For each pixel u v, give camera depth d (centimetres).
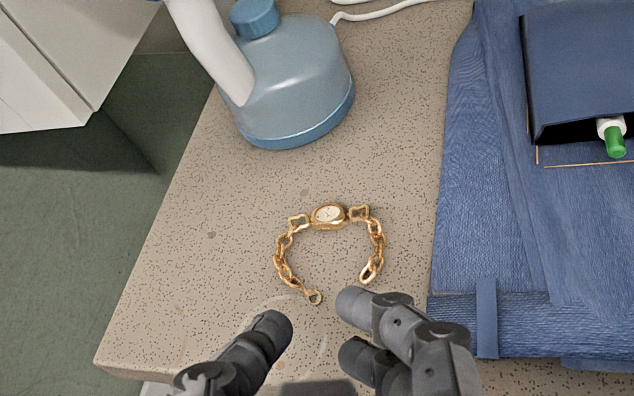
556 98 32.8
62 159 94.8
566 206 31.4
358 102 46.5
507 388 28.7
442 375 13.3
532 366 29.0
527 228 31.7
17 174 86.1
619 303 27.0
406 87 45.7
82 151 99.2
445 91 43.9
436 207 37.3
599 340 26.3
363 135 43.8
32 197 88.7
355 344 20.9
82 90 44.4
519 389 28.5
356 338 21.1
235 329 36.5
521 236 31.7
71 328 95.8
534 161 34.3
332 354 33.1
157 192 119.6
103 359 38.5
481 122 38.6
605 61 33.0
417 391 13.5
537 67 35.0
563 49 34.9
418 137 41.8
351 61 50.3
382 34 51.3
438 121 42.1
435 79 45.1
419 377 13.9
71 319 95.8
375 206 39.0
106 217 104.6
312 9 58.0
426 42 48.5
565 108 32.0
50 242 91.9
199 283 39.9
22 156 87.1
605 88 31.7
